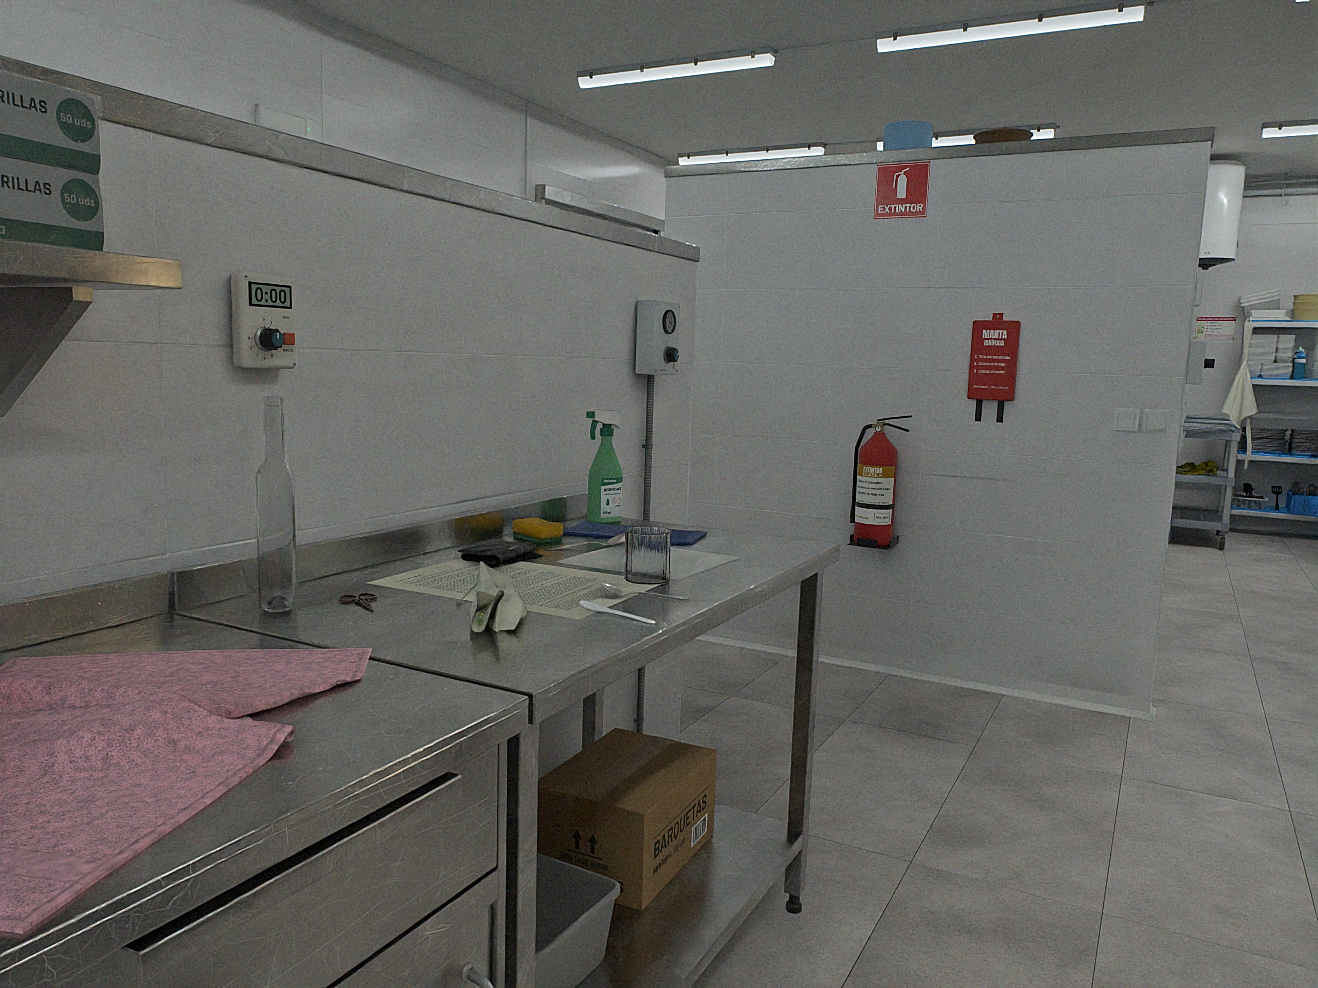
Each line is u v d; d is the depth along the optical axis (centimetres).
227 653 122.7
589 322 246.0
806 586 214.2
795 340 409.0
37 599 124.8
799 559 195.6
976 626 386.4
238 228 153.1
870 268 390.8
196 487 150.8
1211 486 835.1
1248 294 790.7
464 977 111.8
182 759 89.9
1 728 94.7
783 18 464.7
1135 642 359.6
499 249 211.3
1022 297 365.1
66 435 132.3
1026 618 377.0
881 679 395.9
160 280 115.7
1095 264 352.2
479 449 211.7
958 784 297.8
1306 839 269.2
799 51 512.7
